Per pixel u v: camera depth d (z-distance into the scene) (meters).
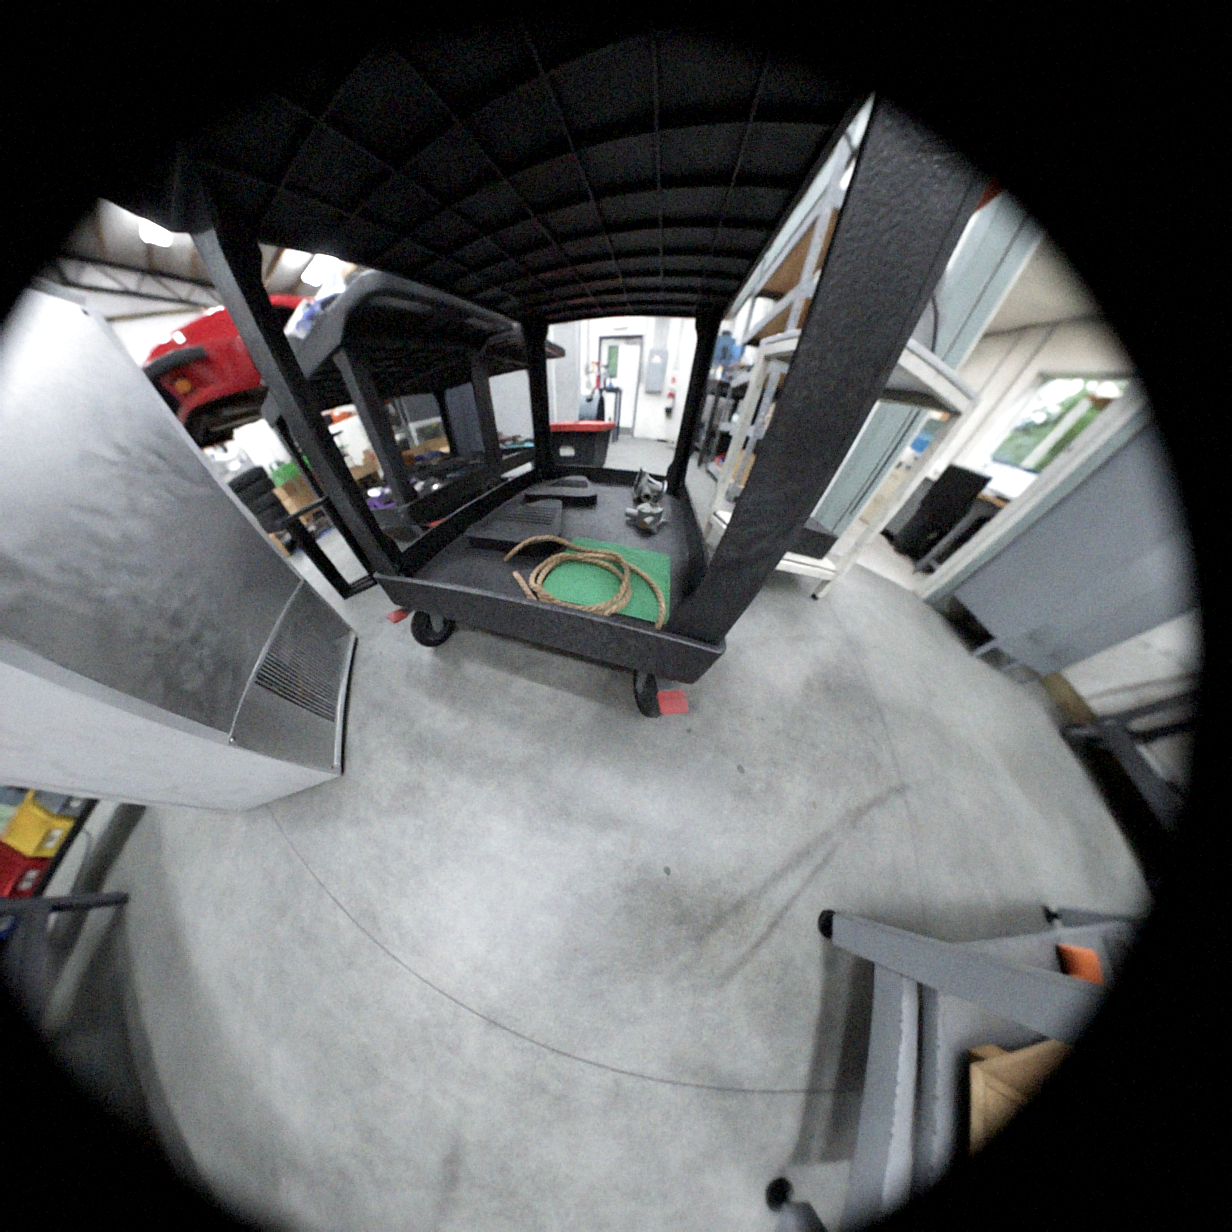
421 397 3.013
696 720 0.425
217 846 0.229
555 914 0.253
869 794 0.267
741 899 0.230
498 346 0.620
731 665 0.494
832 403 0.054
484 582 0.433
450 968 0.196
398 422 4.007
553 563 0.438
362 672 0.537
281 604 0.332
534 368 0.522
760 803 0.315
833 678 0.443
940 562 0.910
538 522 0.509
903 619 0.566
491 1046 0.125
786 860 0.248
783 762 0.349
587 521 0.579
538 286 0.233
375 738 0.429
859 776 0.294
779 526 0.122
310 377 0.311
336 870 0.266
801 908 0.195
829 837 0.248
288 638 0.342
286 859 0.257
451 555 0.513
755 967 0.161
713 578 0.182
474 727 0.444
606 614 0.353
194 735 0.127
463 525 0.575
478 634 0.590
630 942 0.219
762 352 0.289
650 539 0.512
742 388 1.120
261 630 0.273
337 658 0.528
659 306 0.284
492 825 0.337
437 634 0.555
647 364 2.690
